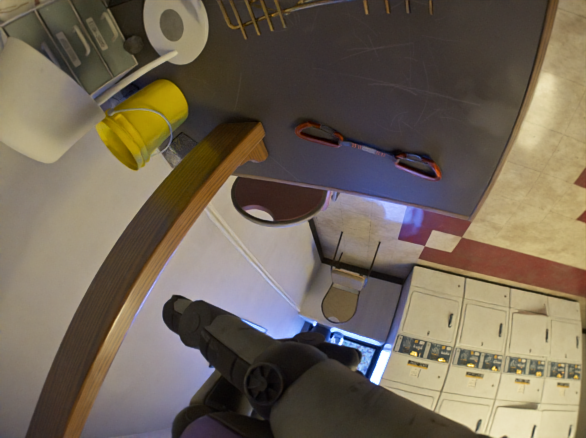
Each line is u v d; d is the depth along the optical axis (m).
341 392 0.054
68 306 0.482
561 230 0.881
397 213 1.798
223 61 0.334
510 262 1.467
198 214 0.347
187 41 0.294
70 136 0.176
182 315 0.111
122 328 0.234
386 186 0.436
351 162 0.428
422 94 0.249
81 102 0.156
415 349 1.725
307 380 0.060
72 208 0.489
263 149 0.492
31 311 0.344
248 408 0.079
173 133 0.607
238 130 0.432
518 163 0.848
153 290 0.863
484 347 1.443
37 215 0.374
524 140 0.730
